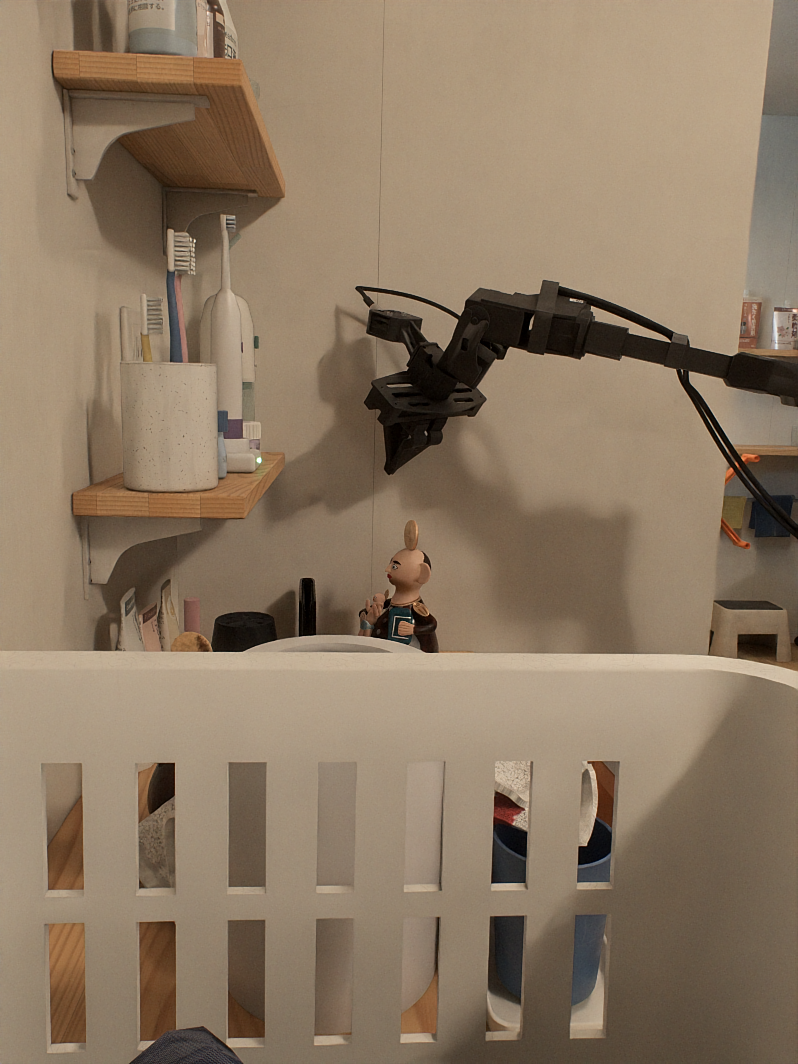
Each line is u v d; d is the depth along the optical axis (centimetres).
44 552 58.5
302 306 98.6
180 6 58.8
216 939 29.3
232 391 78.6
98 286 69.8
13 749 28.1
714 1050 30.0
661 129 97.0
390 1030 30.1
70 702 28.0
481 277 99.0
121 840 28.6
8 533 52.3
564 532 104.9
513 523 104.4
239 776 42.8
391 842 29.3
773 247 370.9
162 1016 44.2
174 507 64.1
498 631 106.8
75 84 59.7
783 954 27.5
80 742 28.2
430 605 105.8
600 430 102.9
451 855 29.5
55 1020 43.8
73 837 60.8
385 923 29.6
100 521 66.8
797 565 397.6
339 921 42.2
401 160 96.2
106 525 66.9
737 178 98.3
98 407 70.3
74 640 65.2
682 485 104.6
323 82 94.4
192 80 58.9
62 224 61.0
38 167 56.3
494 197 97.4
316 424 101.1
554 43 94.8
